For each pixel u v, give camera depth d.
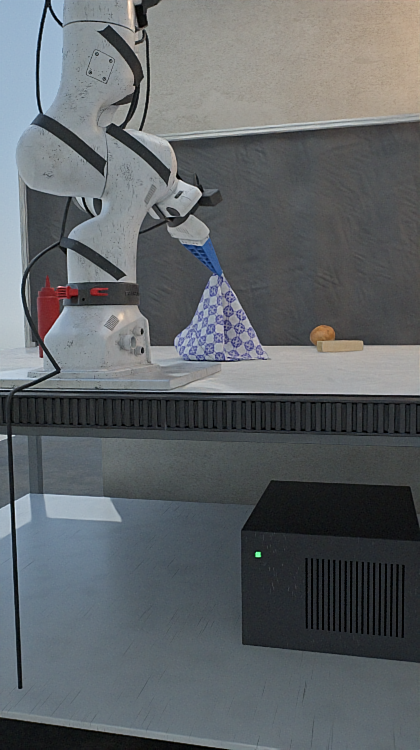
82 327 0.981
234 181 2.157
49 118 0.991
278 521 1.282
